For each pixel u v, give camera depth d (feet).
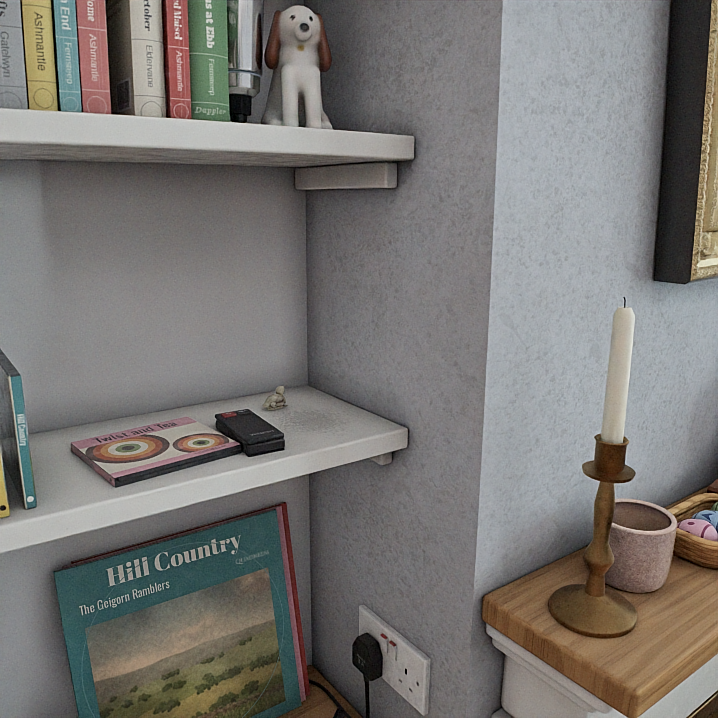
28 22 1.681
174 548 2.941
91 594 2.733
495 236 2.166
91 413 2.678
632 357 2.788
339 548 3.231
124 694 2.804
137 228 2.644
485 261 2.201
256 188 2.912
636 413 2.895
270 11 2.786
